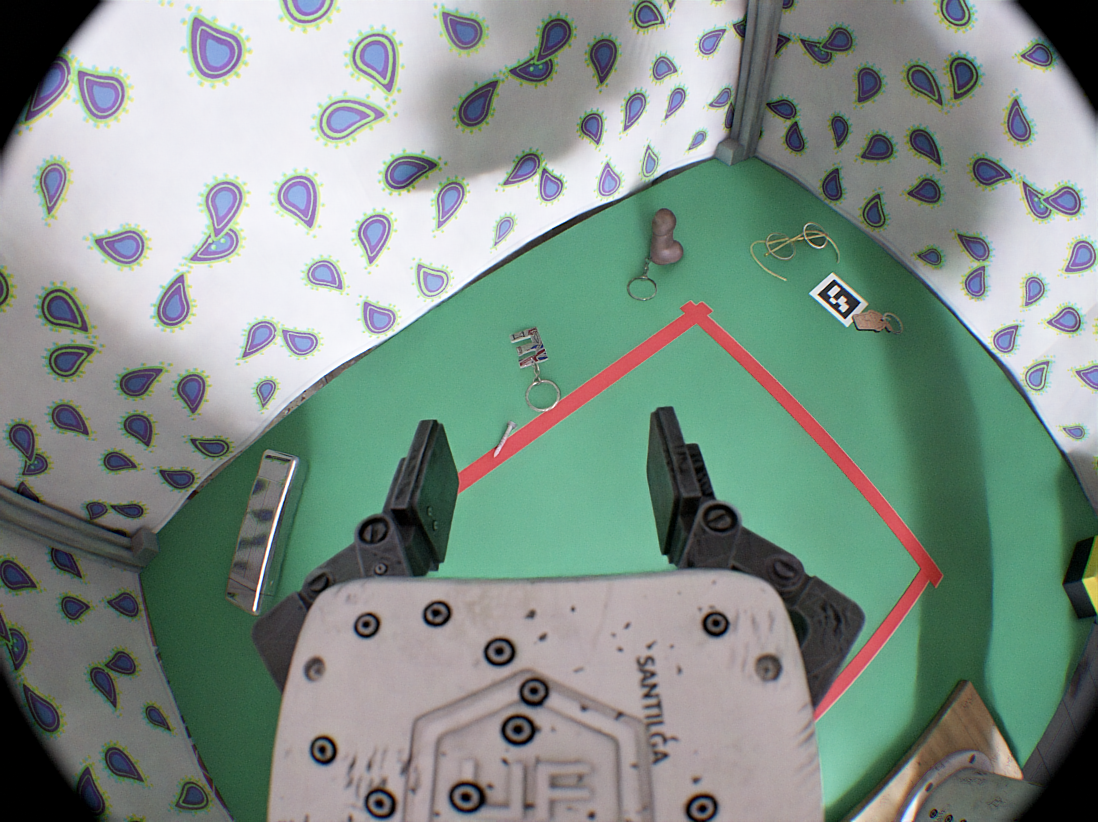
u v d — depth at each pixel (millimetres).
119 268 191
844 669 255
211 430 348
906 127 297
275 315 329
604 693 61
